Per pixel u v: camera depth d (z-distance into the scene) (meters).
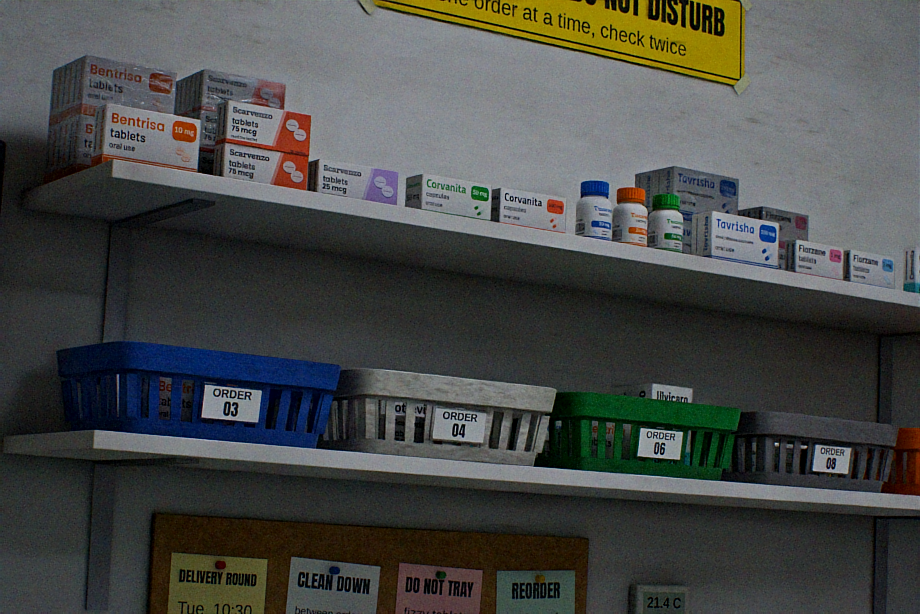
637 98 2.536
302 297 2.225
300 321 2.220
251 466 2.002
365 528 2.232
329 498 2.222
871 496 2.375
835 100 2.748
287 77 2.238
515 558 2.348
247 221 2.048
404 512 2.278
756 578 2.584
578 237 2.147
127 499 2.079
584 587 2.404
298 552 2.179
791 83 2.701
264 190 1.927
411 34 2.342
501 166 2.401
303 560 2.181
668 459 2.239
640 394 2.315
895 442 2.451
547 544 2.377
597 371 2.459
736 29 2.645
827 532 2.667
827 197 2.722
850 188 2.750
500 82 2.412
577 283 2.386
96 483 2.055
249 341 2.181
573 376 2.437
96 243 2.084
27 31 2.058
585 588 2.404
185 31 2.167
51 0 2.077
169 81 1.993
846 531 2.688
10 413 2.012
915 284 2.506
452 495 2.318
